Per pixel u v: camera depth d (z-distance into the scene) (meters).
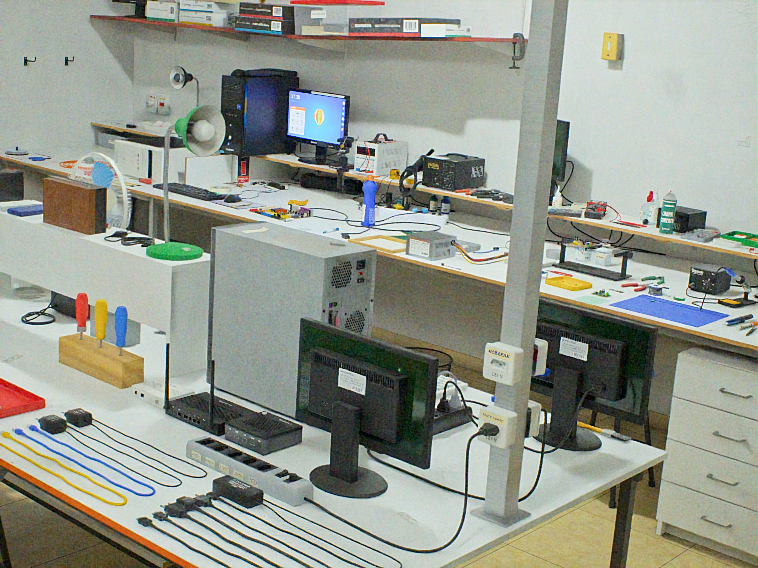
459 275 4.724
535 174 2.205
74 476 2.447
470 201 5.846
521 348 2.285
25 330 3.415
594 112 5.317
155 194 5.812
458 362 6.025
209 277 3.126
